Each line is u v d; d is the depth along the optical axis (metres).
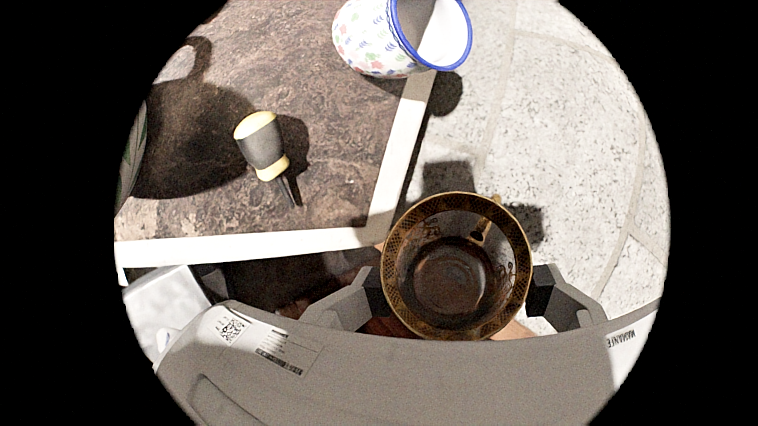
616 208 0.155
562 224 0.213
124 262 0.078
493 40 0.236
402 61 0.124
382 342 0.054
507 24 0.208
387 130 0.234
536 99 0.216
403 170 0.278
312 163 0.198
